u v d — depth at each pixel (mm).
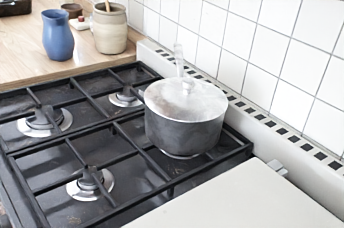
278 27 801
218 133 827
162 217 614
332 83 735
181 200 650
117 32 1185
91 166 816
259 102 917
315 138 810
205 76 1034
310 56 758
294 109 833
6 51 1179
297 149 780
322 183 752
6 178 767
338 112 744
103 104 1039
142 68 1237
